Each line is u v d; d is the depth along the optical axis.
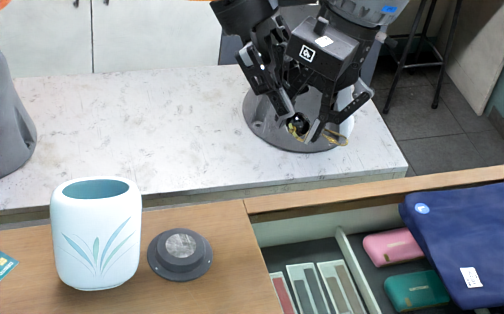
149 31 2.254
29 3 2.076
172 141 1.498
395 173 1.538
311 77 0.914
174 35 2.291
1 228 2.312
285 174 1.470
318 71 0.819
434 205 1.301
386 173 1.534
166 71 1.657
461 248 1.231
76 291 1.107
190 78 1.650
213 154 1.485
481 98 2.973
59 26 2.155
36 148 1.437
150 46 2.295
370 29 0.859
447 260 1.210
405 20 3.117
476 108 3.014
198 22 2.282
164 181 1.416
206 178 1.435
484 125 2.972
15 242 1.157
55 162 1.417
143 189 1.395
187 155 1.474
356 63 0.888
